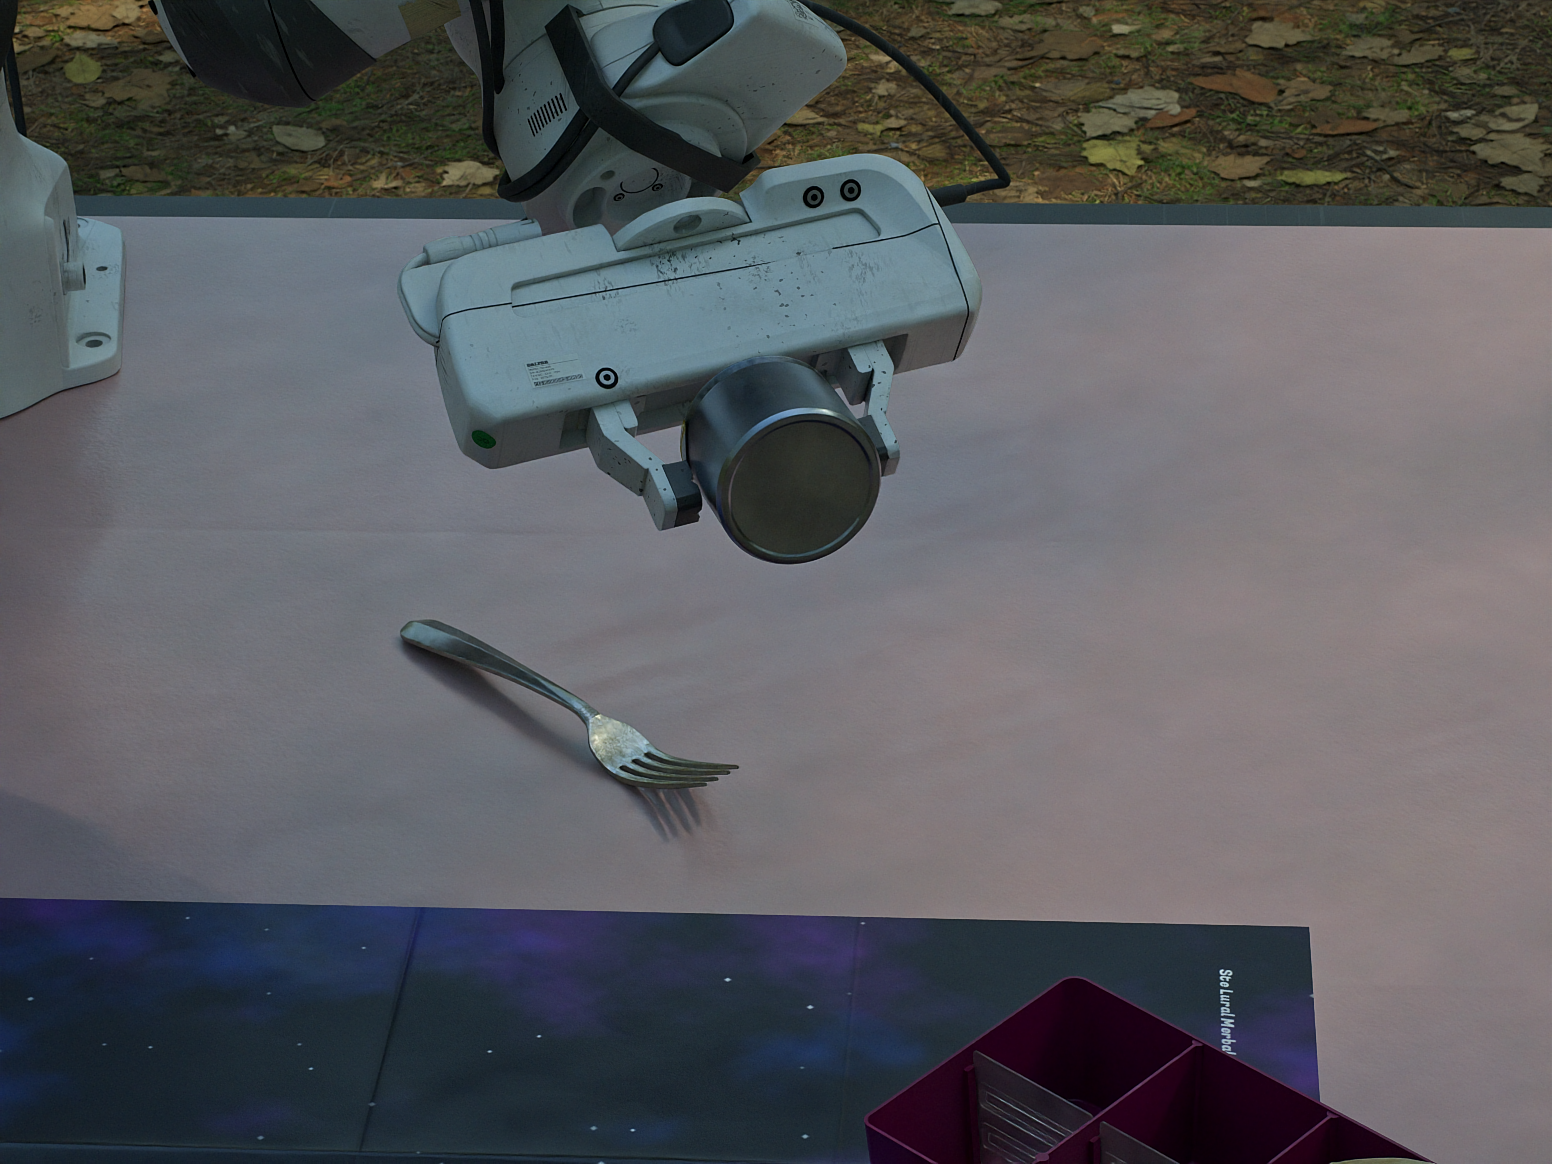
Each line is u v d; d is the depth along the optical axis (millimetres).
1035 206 2078
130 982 1525
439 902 1564
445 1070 1474
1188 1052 1385
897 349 1477
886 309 1458
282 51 1435
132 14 4614
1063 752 1641
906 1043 1480
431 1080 1469
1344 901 1548
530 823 1609
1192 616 1728
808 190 1474
